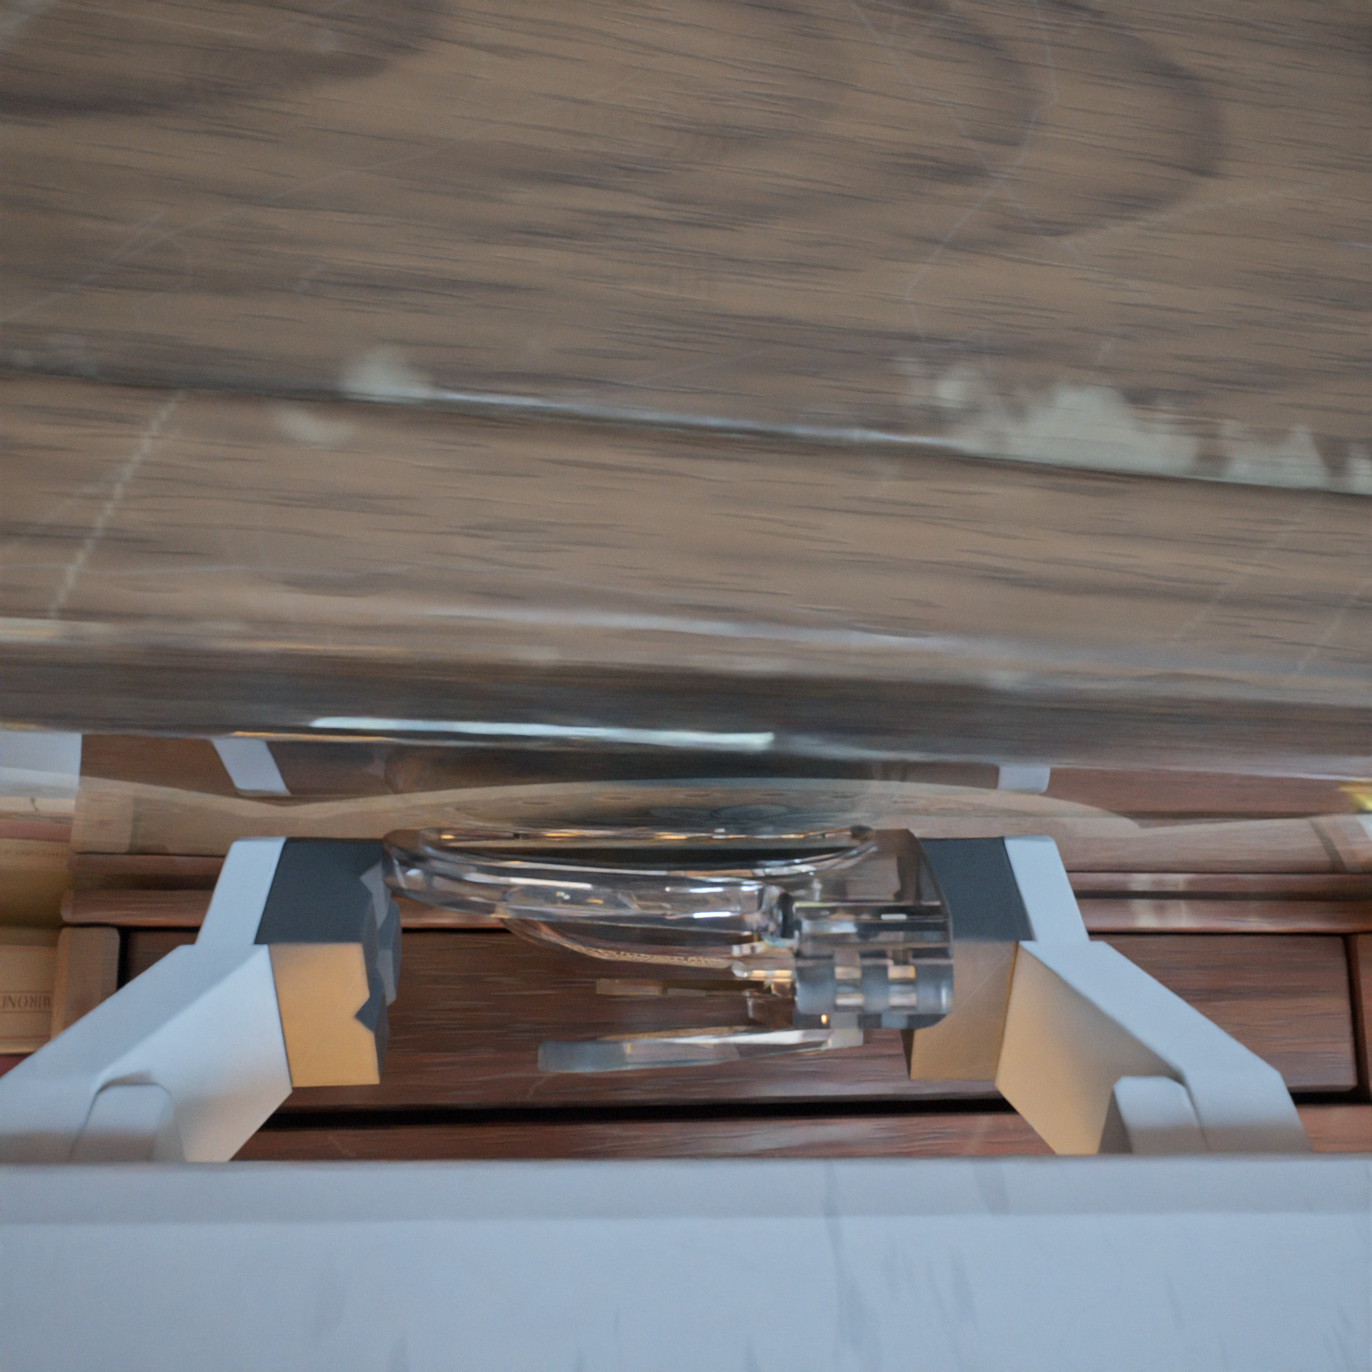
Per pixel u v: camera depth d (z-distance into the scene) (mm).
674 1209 104
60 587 108
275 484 113
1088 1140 138
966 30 152
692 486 122
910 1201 105
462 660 117
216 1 132
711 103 143
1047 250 149
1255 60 161
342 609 113
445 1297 98
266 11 133
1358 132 162
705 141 142
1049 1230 103
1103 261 151
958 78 150
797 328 140
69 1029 127
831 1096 271
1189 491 134
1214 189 156
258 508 112
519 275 134
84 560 109
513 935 265
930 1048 147
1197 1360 95
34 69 127
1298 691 134
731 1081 268
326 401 117
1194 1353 96
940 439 142
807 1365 94
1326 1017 296
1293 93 161
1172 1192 106
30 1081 122
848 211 144
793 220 143
